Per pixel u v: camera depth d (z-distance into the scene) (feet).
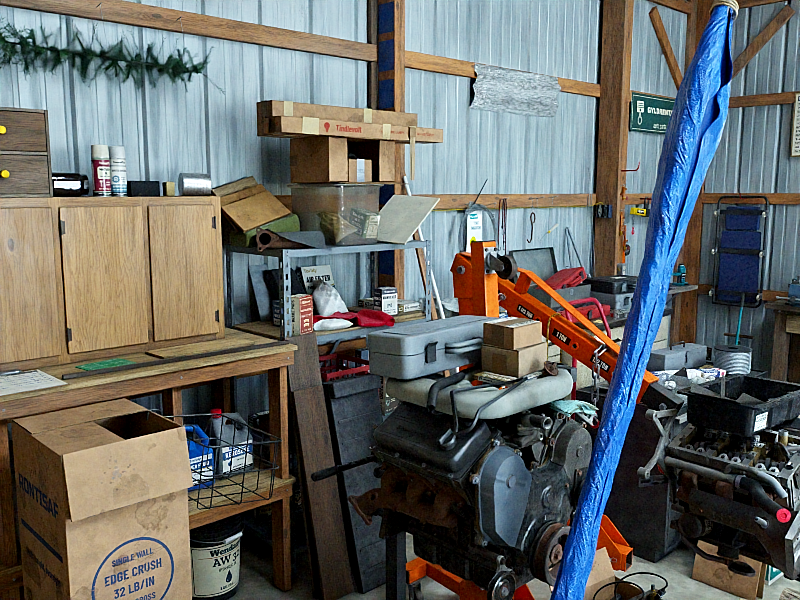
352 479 10.937
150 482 7.026
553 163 17.621
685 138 6.051
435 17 14.527
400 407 7.384
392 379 7.097
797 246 20.128
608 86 18.212
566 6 17.317
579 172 18.381
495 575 6.393
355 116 11.767
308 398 10.734
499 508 6.394
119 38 10.396
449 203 15.130
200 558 10.378
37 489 7.090
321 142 11.030
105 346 9.549
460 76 15.144
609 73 18.159
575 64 17.796
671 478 7.857
